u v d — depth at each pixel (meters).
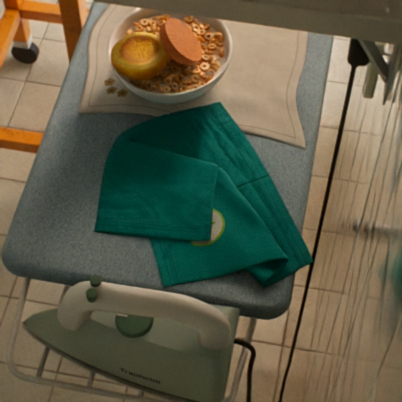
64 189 1.193
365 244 0.868
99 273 1.125
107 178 1.200
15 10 2.272
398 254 0.572
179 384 1.024
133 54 1.198
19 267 1.133
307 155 1.223
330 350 1.172
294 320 2.041
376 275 0.698
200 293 1.111
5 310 2.056
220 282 1.119
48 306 2.059
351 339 0.848
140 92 1.205
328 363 1.168
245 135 1.241
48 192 1.190
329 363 1.146
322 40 1.335
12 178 2.249
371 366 0.624
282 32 1.343
